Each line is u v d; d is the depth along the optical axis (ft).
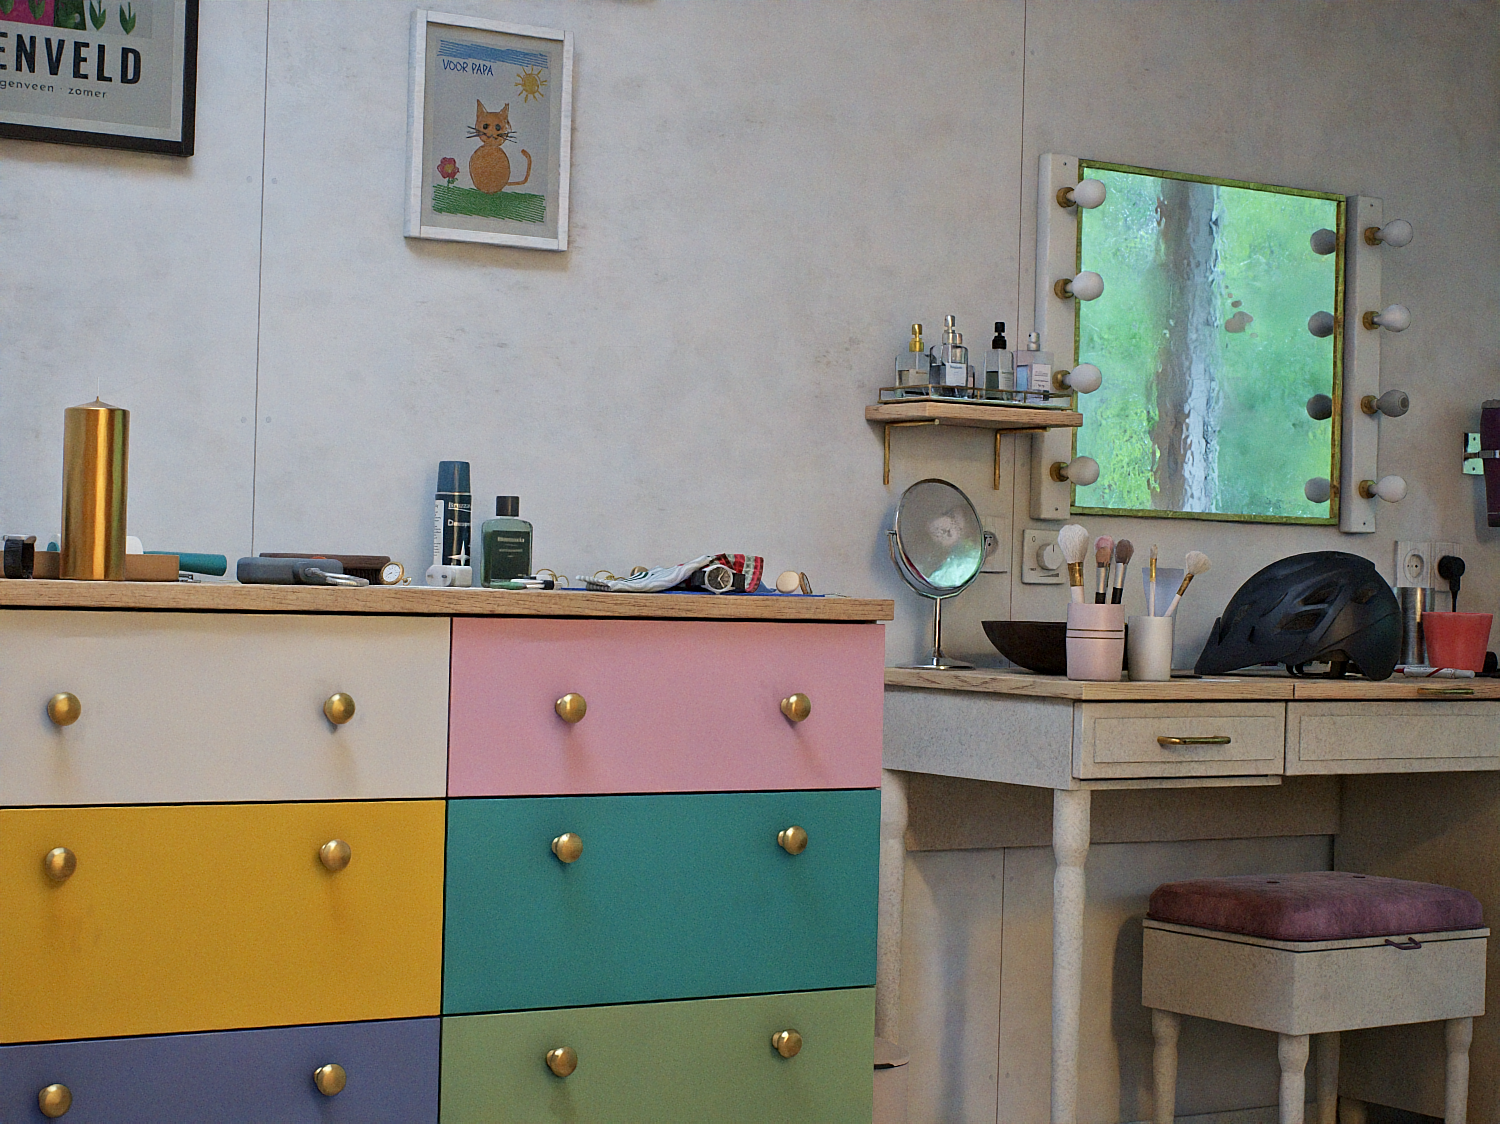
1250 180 14.451
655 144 12.509
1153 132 14.091
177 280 11.296
